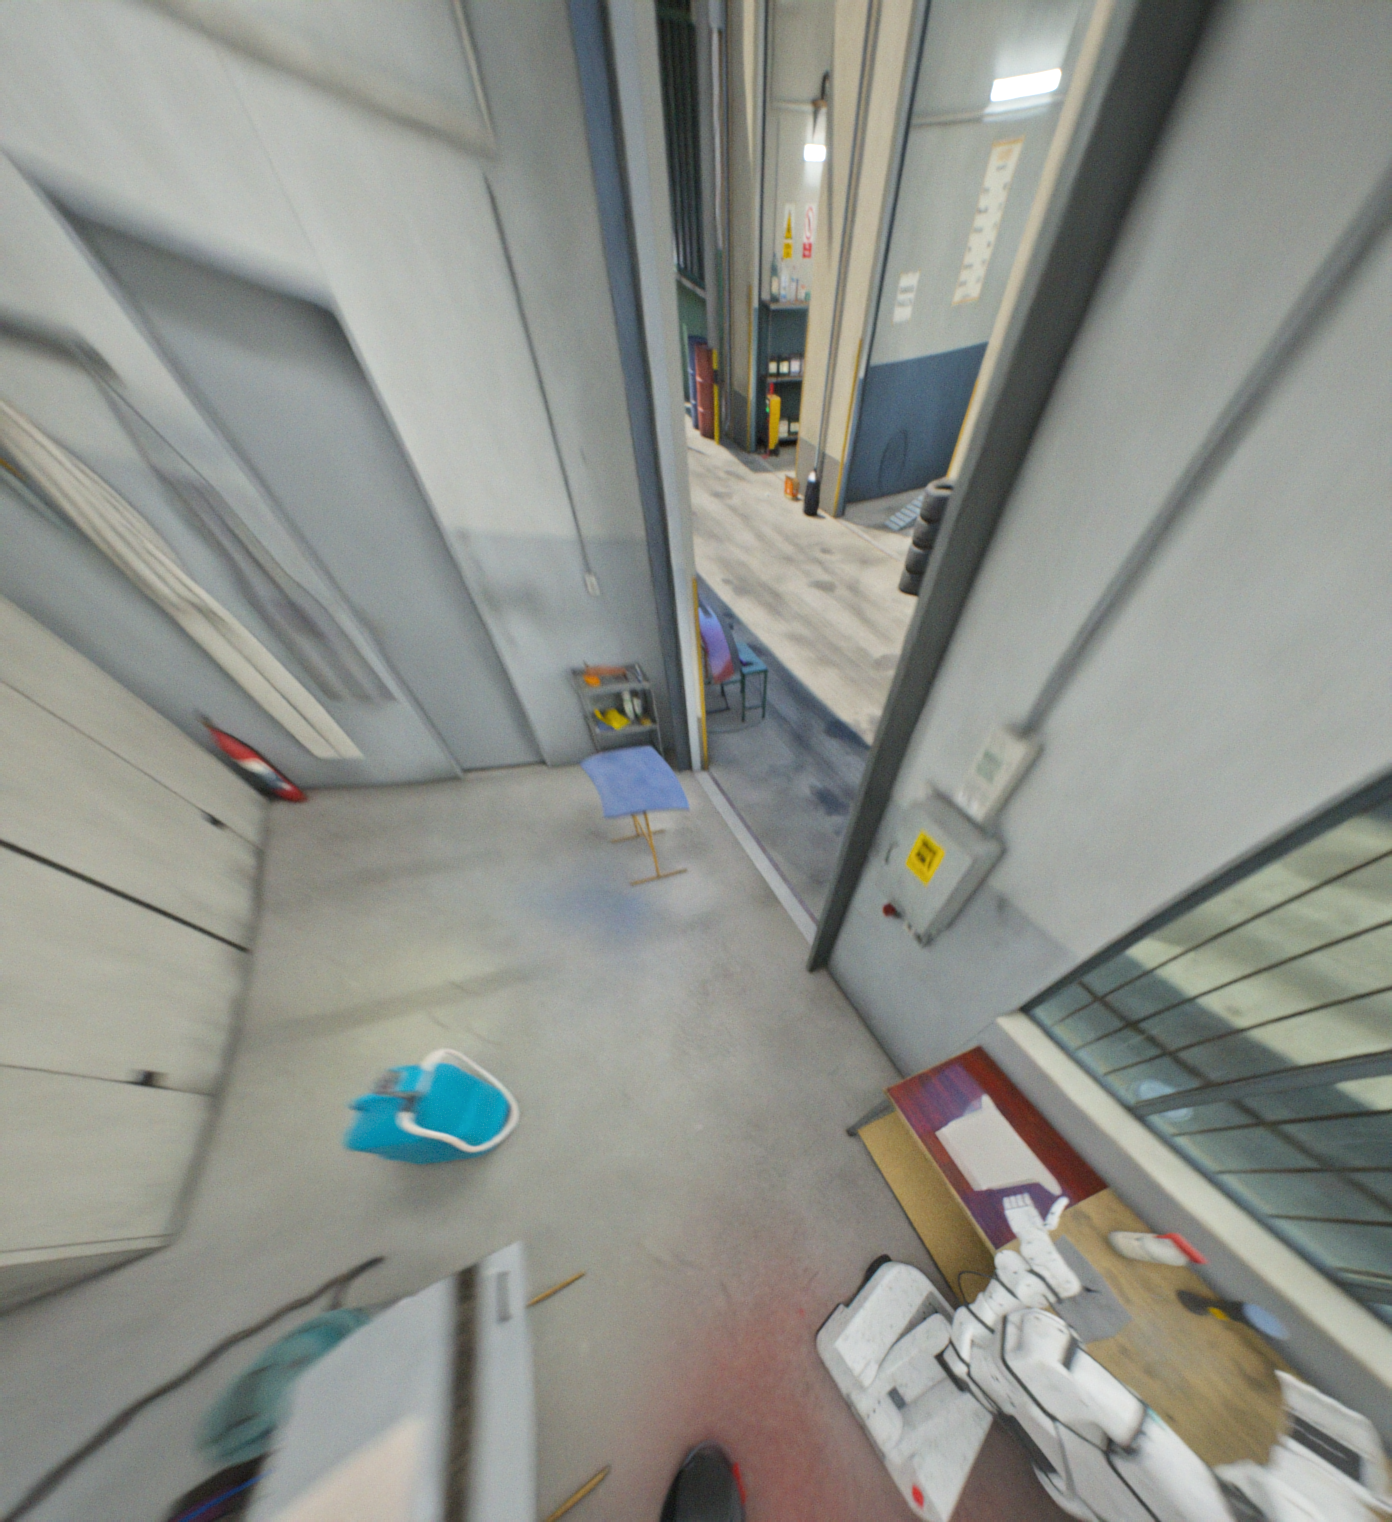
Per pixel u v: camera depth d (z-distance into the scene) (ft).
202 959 9.329
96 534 10.061
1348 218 3.036
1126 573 3.638
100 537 10.090
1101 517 3.816
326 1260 7.159
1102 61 3.315
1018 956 5.447
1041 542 4.149
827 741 17.218
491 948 10.649
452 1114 6.790
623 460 11.278
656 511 10.823
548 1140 8.131
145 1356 6.740
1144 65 3.332
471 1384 4.577
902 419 32.690
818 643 22.214
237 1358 6.660
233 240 9.021
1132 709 3.844
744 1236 7.376
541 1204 7.543
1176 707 3.647
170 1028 8.368
